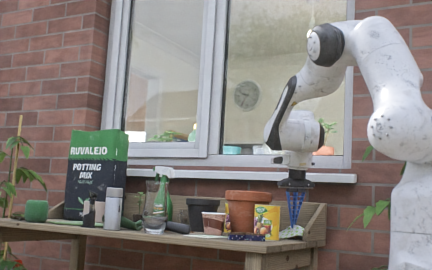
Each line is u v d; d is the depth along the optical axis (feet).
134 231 5.195
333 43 3.985
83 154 6.798
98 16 8.107
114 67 8.088
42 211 5.738
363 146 5.816
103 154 6.626
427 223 3.239
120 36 8.182
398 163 5.615
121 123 7.989
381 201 4.813
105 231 5.092
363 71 3.763
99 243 7.359
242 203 5.353
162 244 6.867
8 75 8.772
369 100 5.859
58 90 8.171
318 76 4.582
